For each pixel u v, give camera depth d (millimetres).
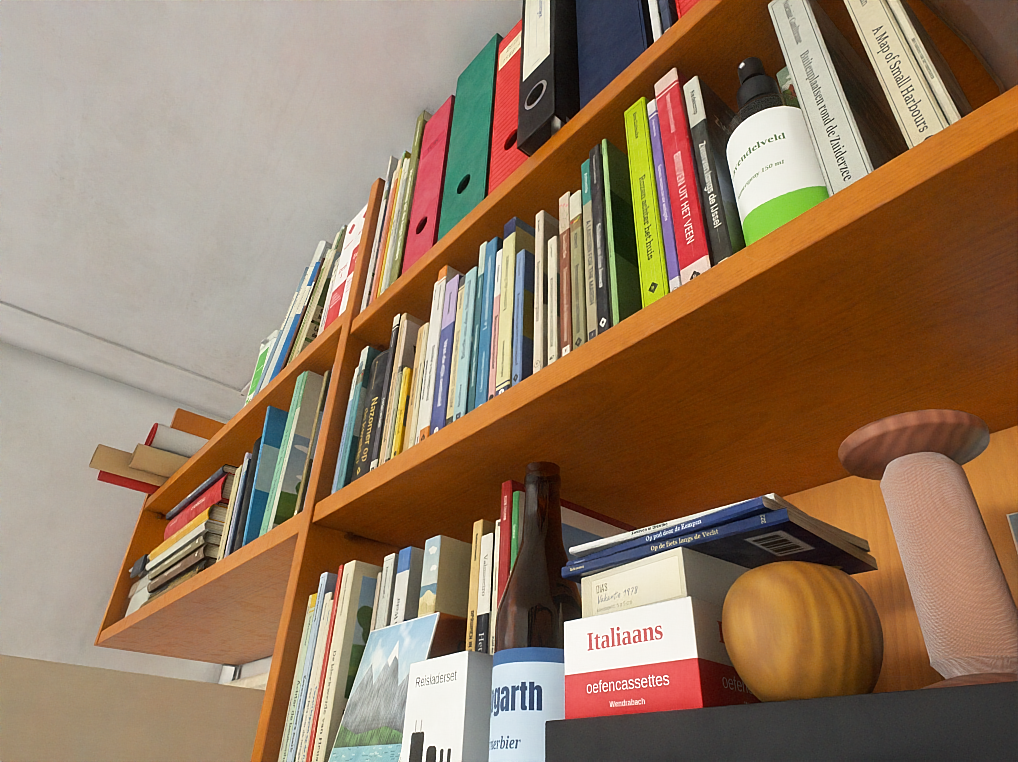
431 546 570
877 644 287
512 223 614
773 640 287
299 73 929
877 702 244
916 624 477
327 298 994
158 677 713
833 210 328
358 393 754
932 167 295
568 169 600
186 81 946
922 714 232
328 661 578
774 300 368
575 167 598
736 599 310
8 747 612
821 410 465
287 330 1098
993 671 277
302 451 863
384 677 528
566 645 380
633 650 345
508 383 518
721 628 340
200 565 1014
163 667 1471
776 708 271
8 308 1397
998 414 462
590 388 452
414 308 776
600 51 600
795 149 385
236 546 873
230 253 1243
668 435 504
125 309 1399
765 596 297
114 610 1338
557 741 351
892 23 366
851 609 287
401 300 765
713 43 497
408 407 646
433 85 938
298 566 669
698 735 292
